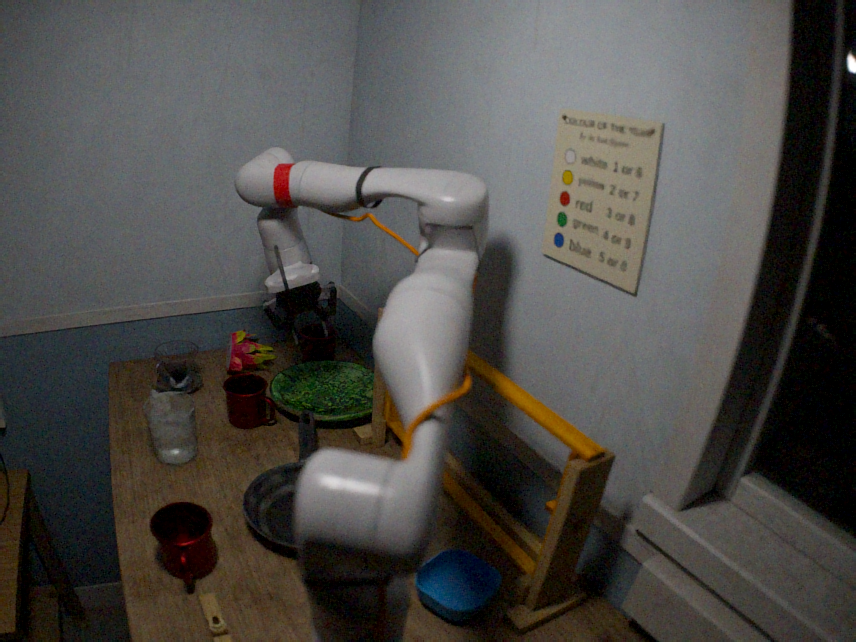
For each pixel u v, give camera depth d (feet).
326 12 3.709
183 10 3.183
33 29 2.657
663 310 1.885
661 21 1.647
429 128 3.154
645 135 1.815
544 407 2.115
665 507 1.892
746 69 1.399
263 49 3.605
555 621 2.094
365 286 4.214
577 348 2.315
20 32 2.611
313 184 2.434
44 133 3.008
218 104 3.611
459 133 2.893
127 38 3.063
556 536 1.915
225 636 1.820
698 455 1.769
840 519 6.526
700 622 1.610
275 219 2.733
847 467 7.904
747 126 1.442
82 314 3.614
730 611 1.591
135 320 3.881
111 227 3.536
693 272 1.745
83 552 4.254
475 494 2.819
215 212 3.919
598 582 2.274
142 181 3.539
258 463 2.998
